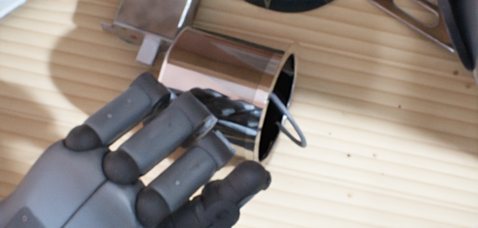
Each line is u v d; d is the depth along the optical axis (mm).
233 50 504
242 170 409
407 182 551
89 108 567
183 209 418
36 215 403
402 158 555
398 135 560
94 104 568
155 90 428
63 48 580
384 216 544
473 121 562
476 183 550
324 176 552
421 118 563
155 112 437
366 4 588
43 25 585
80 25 585
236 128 496
